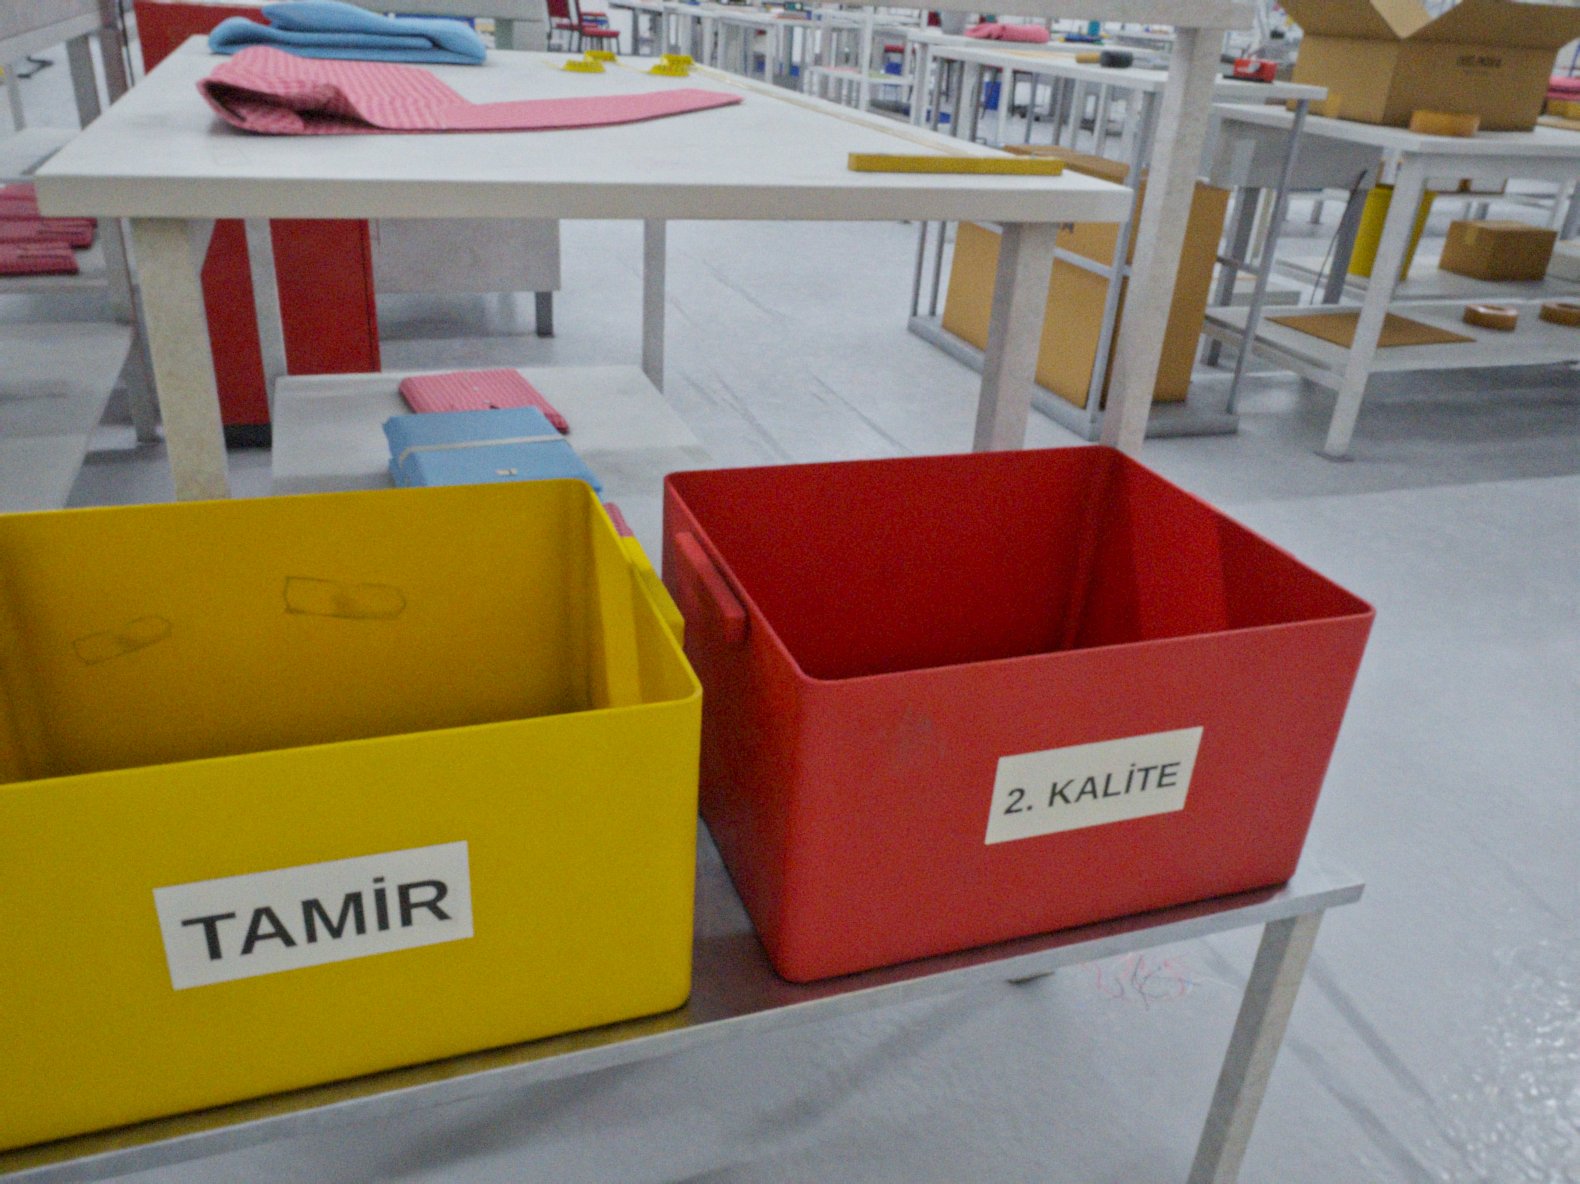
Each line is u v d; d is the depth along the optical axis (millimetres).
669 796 731
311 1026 719
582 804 713
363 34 1911
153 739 982
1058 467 1160
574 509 1013
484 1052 774
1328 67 3275
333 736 1033
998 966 878
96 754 972
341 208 929
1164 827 894
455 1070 760
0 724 887
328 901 684
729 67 12889
